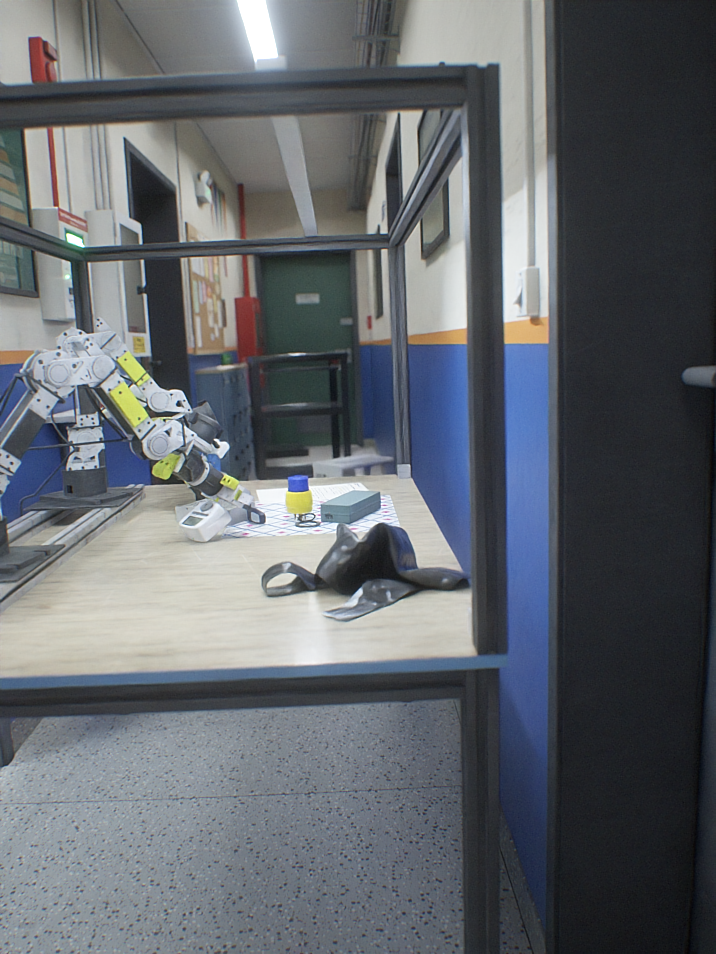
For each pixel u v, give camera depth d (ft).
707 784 3.810
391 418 16.914
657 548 3.651
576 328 3.479
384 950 4.652
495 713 3.294
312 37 13.203
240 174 23.531
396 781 6.508
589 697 3.767
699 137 3.353
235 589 4.249
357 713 7.758
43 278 8.322
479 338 3.006
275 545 5.162
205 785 6.561
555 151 3.373
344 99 2.853
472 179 2.909
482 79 2.879
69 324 9.253
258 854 5.620
